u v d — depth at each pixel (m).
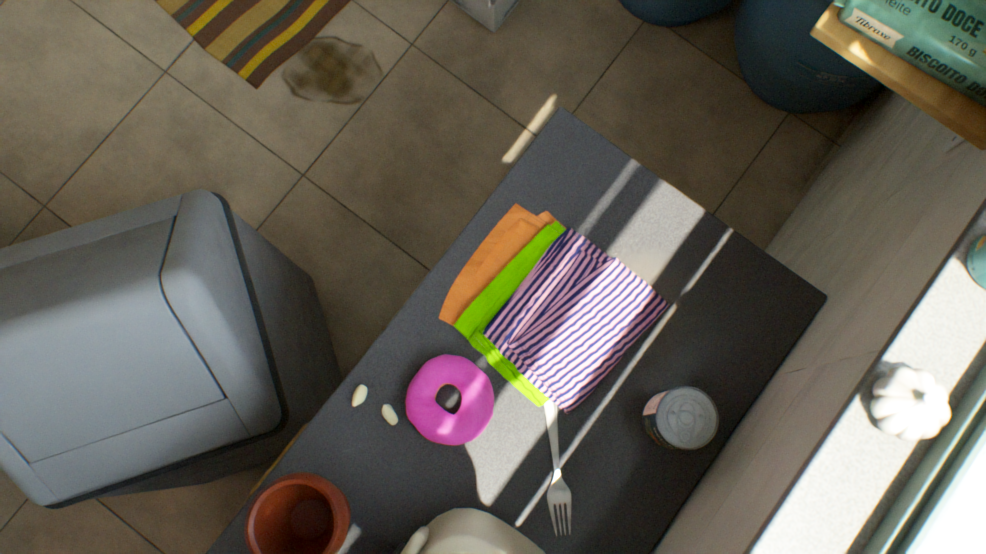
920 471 0.655
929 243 0.836
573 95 2.006
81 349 1.063
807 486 0.662
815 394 0.834
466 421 0.982
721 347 1.040
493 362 1.017
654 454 1.016
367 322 1.902
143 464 1.195
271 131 1.976
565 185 1.073
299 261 1.924
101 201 1.939
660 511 1.005
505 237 1.055
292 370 1.404
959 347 0.683
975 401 0.652
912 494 0.642
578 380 1.009
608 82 2.014
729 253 1.061
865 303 0.894
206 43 2.000
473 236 1.059
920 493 0.635
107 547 1.809
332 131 1.979
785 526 0.656
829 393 0.797
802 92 1.828
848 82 1.753
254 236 1.451
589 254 1.033
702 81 2.018
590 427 1.020
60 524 1.815
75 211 1.934
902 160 1.233
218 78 1.996
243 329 1.186
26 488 1.168
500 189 1.070
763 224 1.959
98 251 1.162
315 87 1.996
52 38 2.005
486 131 1.987
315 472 1.005
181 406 1.153
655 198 1.072
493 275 1.044
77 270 1.126
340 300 1.910
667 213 1.069
